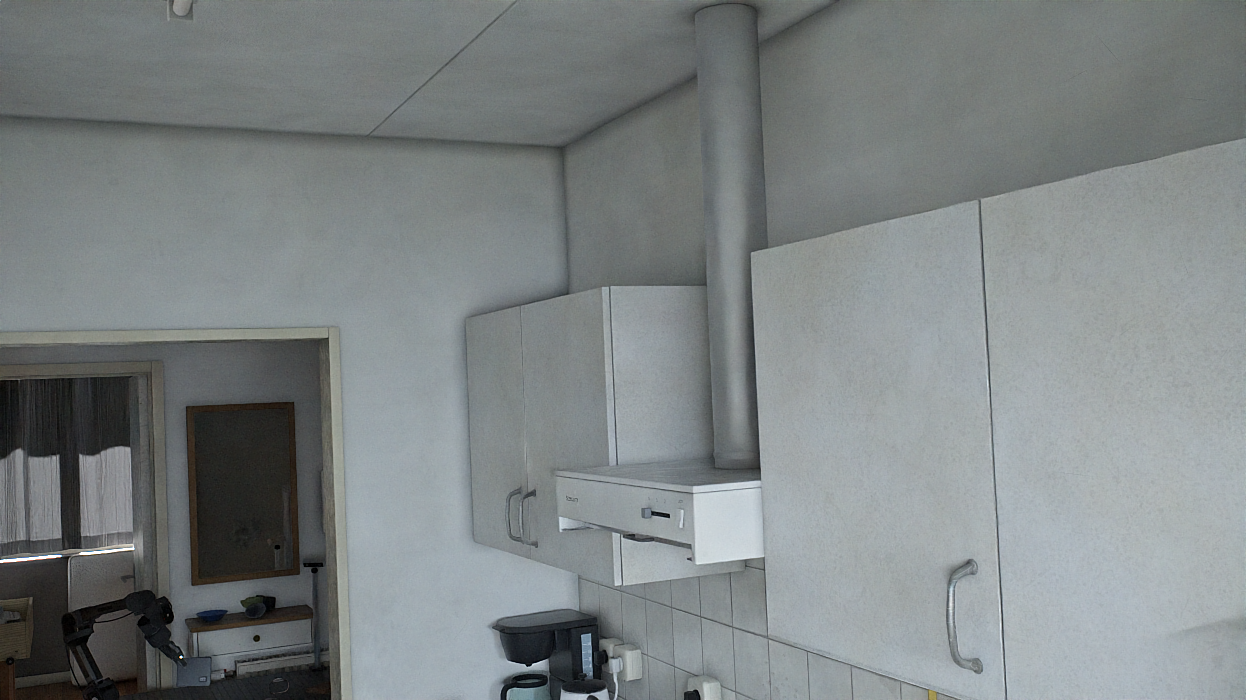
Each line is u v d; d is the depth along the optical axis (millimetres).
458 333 3380
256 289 3138
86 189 2966
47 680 8032
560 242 3535
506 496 3093
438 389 3346
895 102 2143
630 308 2545
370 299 3272
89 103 2808
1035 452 1407
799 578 1866
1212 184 1183
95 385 8141
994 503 1473
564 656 3294
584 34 2432
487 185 3441
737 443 2248
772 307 1918
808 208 2399
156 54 2442
